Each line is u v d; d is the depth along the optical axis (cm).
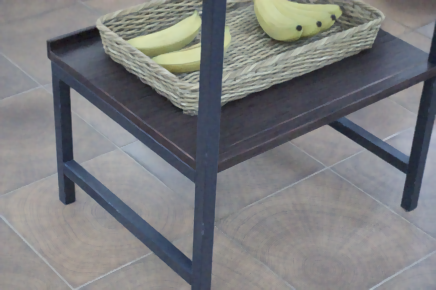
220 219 194.1
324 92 169.7
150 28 182.0
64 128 185.4
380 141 200.2
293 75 171.8
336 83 172.4
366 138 201.0
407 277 182.1
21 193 198.1
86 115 222.9
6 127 217.6
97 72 172.0
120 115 165.0
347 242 189.7
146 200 197.9
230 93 163.1
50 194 198.3
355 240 190.3
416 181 194.2
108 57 176.6
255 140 156.5
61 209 194.4
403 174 209.1
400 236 191.9
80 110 224.6
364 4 183.2
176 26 176.7
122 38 178.5
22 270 179.3
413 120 227.0
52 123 219.6
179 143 154.9
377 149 199.2
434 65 179.1
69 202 195.6
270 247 187.5
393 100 234.0
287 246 187.9
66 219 191.9
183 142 155.2
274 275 181.0
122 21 177.4
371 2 277.4
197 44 173.3
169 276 179.5
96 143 213.9
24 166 205.8
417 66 178.6
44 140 214.0
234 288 177.6
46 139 214.3
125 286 176.9
